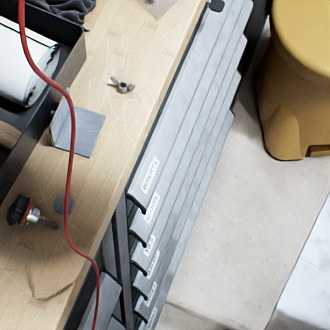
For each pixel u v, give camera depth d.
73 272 0.801
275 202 1.914
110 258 0.996
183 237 1.620
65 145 0.874
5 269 0.801
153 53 0.946
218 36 1.141
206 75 1.219
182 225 1.472
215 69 1.238
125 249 1.083
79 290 0.824
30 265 0.804
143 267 1.175
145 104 0.907
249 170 1.958
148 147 1.009
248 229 1.875
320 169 1.963
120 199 0.941
